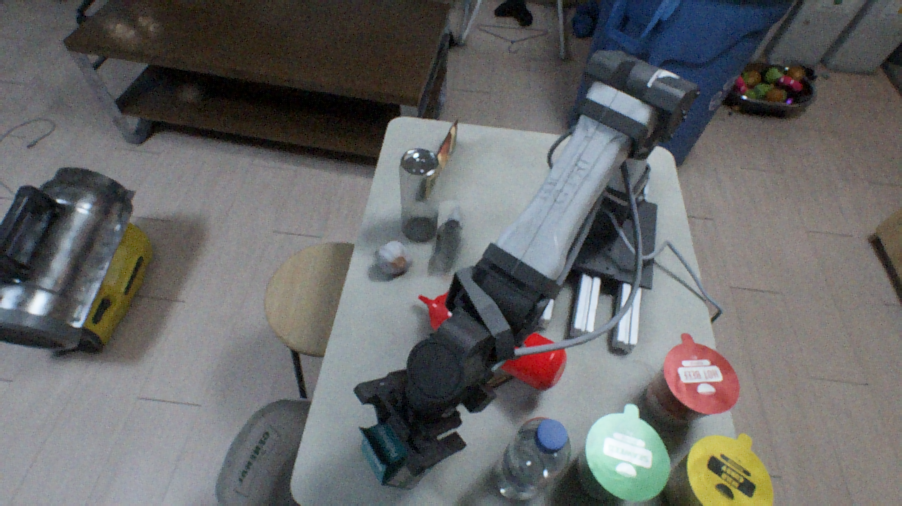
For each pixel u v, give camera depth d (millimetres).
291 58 1631
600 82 449
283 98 1942
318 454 664
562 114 2244
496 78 2372
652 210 904
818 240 1895
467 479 657
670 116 430
